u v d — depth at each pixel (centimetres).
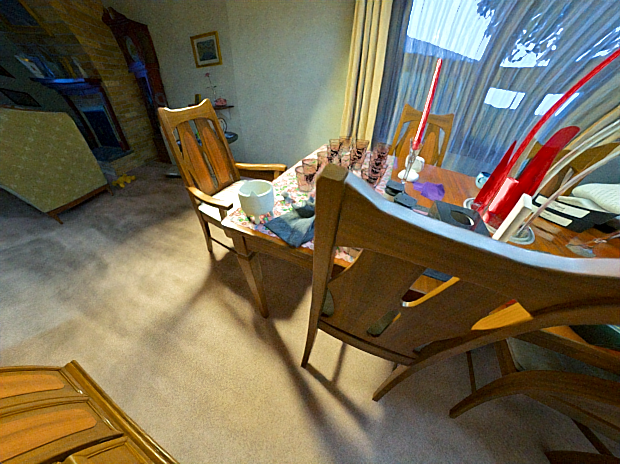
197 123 104.7
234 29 163.6
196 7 158.4
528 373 46.7
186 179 103.8
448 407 74.4
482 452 61.6
